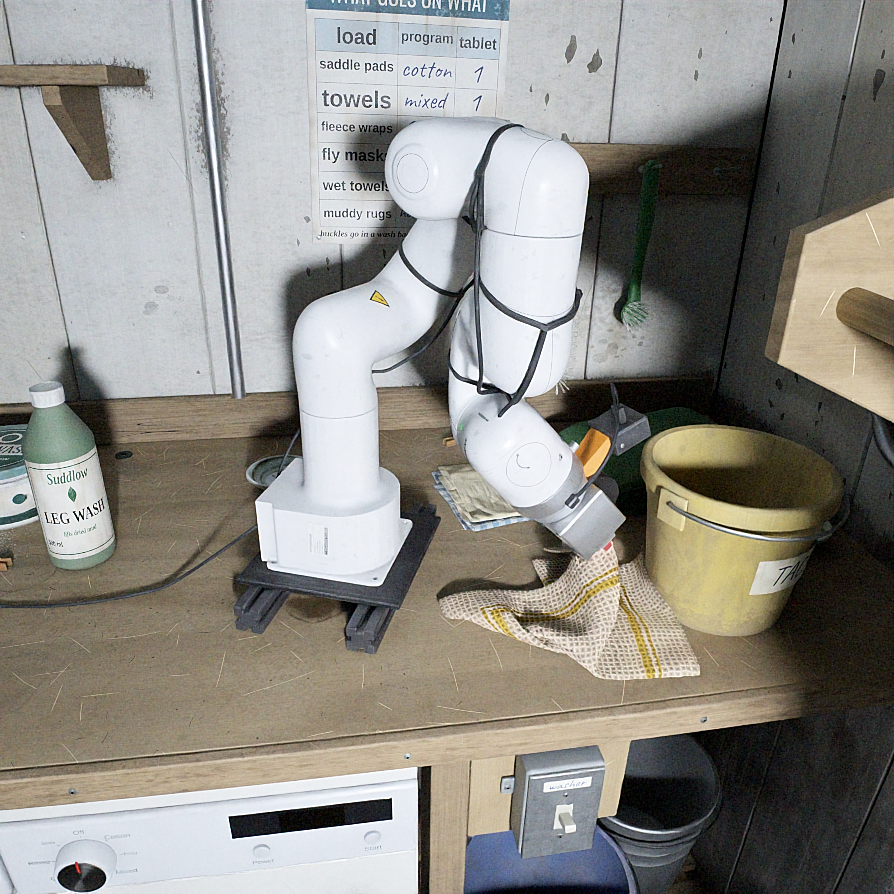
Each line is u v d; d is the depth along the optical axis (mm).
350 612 778
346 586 759
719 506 673
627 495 959
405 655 721
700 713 670
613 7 994
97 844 641
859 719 961
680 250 1164
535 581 835
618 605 732
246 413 1141
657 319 1210
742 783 1261
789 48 1025
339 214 1048
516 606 781
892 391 451
